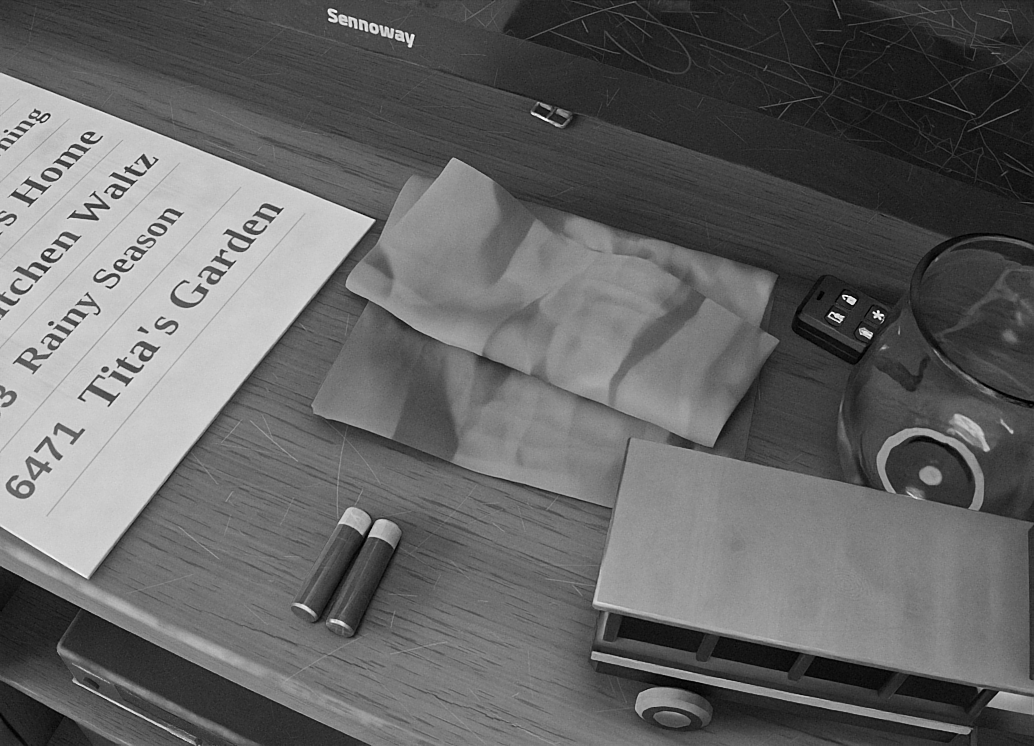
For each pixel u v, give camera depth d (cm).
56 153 52.4
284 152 53.3
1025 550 34.4
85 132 53.4
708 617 32.7
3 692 87.6
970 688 34.6
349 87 56.3
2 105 54.5
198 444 43.4
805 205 52.8
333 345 46.6
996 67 36.7
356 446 43.7
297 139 53.8
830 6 37.8
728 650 35.1
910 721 34.9
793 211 52.5
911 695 34.4
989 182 40.3
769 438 44.9
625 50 42.7
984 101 37.9
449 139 54.3
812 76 40.2
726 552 34.0
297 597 38.9
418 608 39.9
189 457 43.1
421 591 40.3
